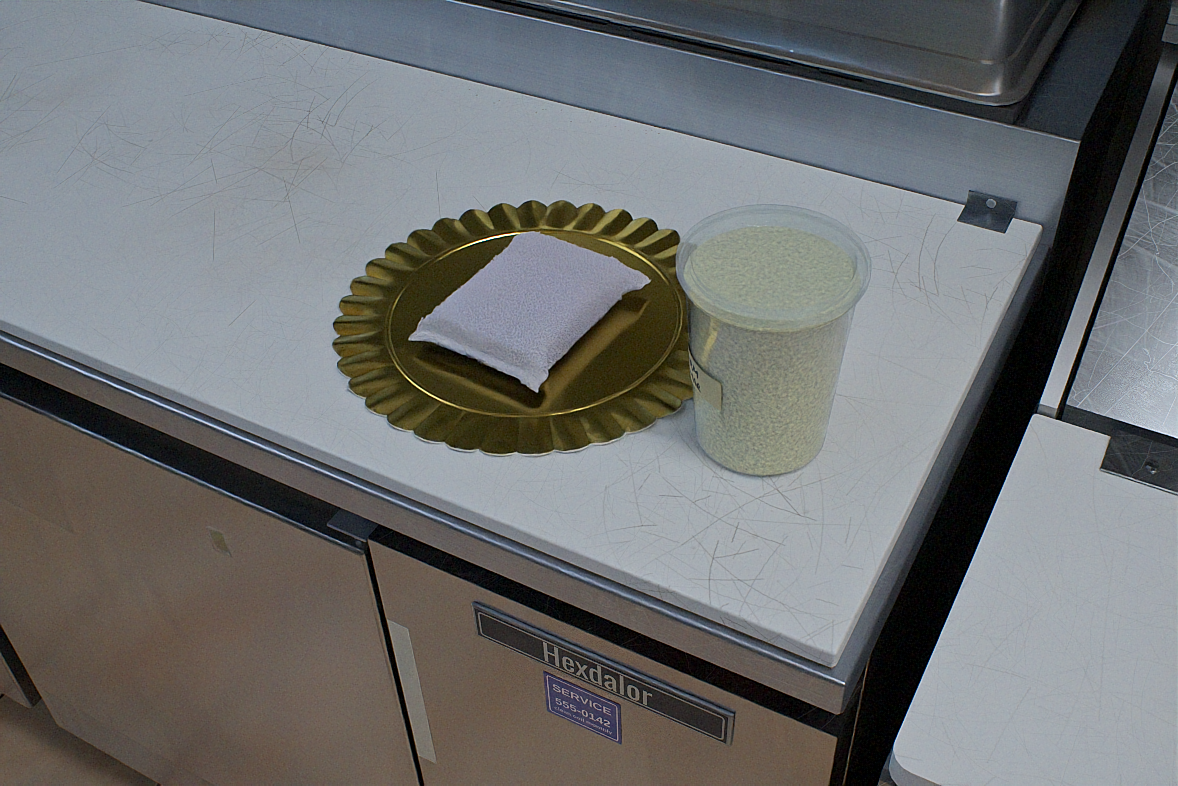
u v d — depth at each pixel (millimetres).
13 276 1016
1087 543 774
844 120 1066
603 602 794
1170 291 871
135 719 1431
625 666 847
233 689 1222
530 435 856
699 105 1125
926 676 707
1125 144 1321
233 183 1107
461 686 981
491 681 952
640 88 1145
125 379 934
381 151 1137
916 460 832
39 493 1163
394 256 1013
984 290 962
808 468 830
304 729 1195
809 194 1065
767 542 784
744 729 823
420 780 1144
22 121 1203
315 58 1274
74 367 958
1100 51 1090
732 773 864
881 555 774
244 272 1009
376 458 849
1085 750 668
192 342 946
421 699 1029
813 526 792
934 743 675
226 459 1007
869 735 945
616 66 1148
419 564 898
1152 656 711
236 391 904
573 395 888
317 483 878
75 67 1281
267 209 1075
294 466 879
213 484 987
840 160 1084
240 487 983
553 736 958
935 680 705
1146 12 1195
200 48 1301
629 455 844
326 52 1283
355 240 1036
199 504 1012
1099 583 751
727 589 758
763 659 748
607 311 956
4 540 1287
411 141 1148
